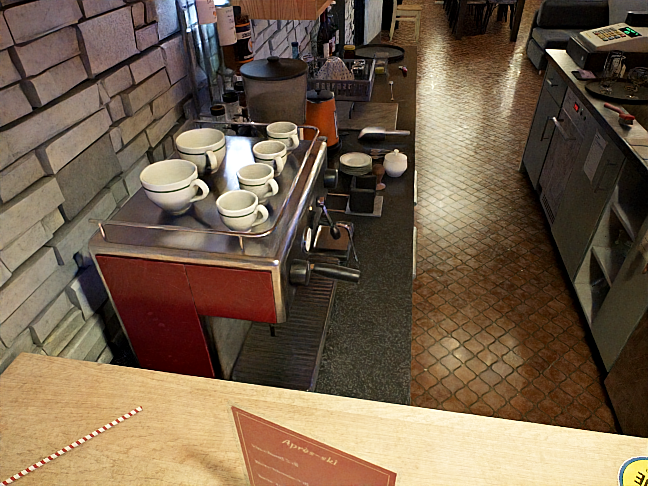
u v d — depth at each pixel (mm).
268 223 709
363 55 2953
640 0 5194
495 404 1900
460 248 2760
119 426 631
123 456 596
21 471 577
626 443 598
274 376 903
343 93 2360
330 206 1491
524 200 3188
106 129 915
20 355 735
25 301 760
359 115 2106
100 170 923
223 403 657
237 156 901
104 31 887
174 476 574
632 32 2569
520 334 2205
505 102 4745
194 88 1233
